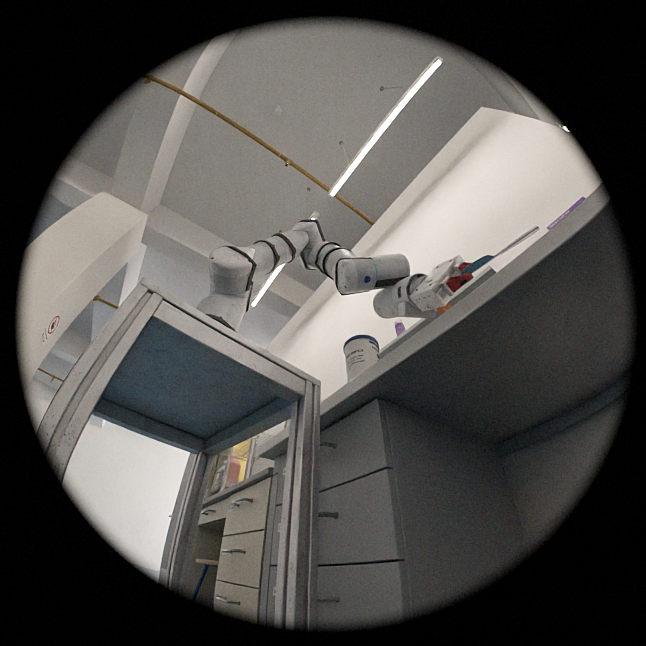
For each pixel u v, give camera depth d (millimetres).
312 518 366
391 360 547
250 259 767
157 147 2504
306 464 414
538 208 1146
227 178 3279
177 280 4356
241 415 626
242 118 2814
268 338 5322
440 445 639
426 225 1888
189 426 675
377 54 2375
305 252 1049
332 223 3710
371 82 2574
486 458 738
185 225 3531
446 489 552
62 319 2090
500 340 482
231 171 3221
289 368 503
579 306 422
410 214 2152
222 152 3062
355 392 601
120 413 601
